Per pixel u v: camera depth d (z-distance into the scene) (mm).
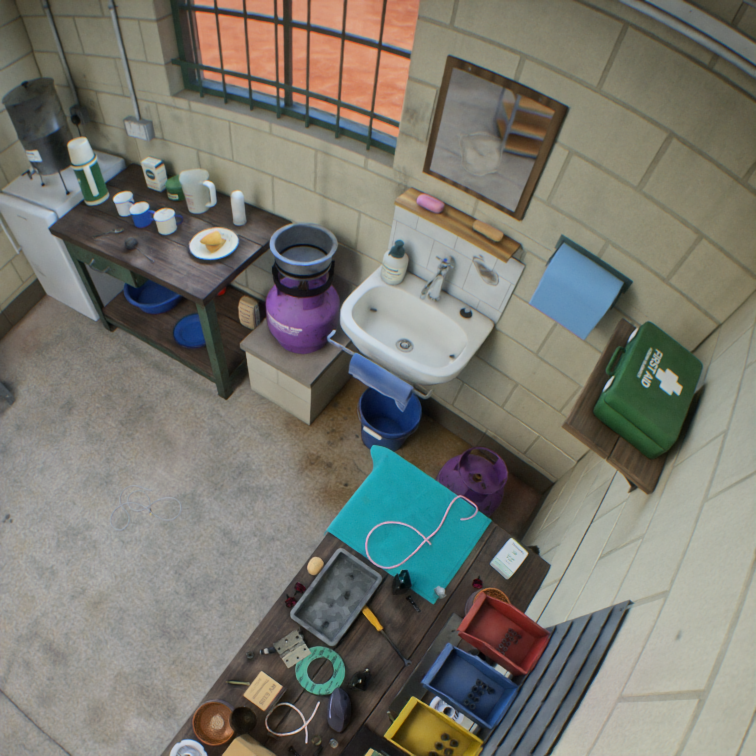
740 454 715
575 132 925
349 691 1444
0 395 2437
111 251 1828
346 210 1659
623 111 794
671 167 840
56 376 2592
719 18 411
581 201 1100
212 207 1882
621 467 1051
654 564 848
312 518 2435
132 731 2228
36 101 1372
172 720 2242
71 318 2677
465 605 1497
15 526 2413
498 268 1495
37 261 2311
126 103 1606
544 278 1242
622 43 640
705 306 1101
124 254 1823
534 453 2242
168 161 1863
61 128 1566
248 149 1601
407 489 1565
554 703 881
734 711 442
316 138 1411
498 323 1729
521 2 676
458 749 1127
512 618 1172
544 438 2114
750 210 783
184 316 2487
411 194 1392
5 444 2507
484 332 1709
